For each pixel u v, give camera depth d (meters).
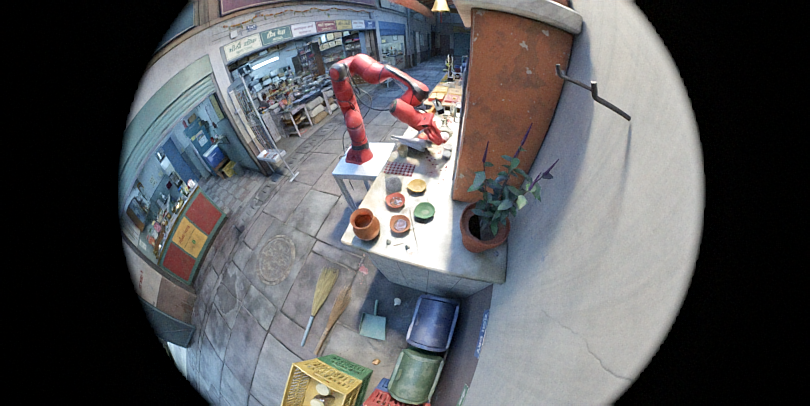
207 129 2.167
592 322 0.111
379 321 1.129
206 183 2.751
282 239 1.653
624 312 0.062
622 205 0.126
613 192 0.149
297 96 3.086
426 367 0.587
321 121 3.723
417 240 0.658
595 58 0.138
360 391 0.601
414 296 1.266
